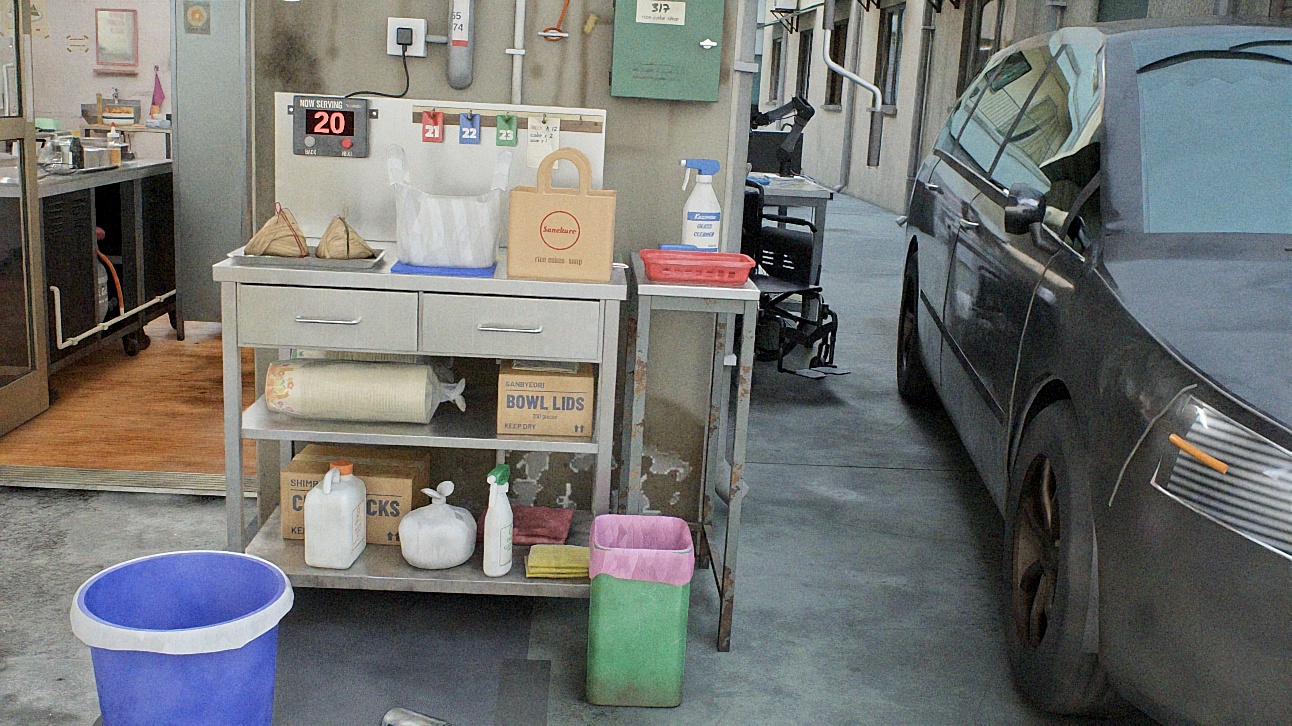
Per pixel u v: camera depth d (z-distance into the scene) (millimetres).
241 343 2381
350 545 2526
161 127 8803
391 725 2148
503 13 2796
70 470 3472
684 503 3091
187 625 2023
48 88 10640
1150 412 1928
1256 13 5989
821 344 5155
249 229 5208
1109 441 2026
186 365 4820
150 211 4995
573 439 2497
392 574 2524
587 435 2519
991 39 10827
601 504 2490
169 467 3570
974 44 10885
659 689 2325
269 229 2421
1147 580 1904
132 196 4781
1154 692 1911
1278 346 1911
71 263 4231
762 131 13533
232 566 2014
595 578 2278
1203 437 1818
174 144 5062
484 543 2539
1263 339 1936
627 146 2879
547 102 2847
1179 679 1857
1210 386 1848
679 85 2745
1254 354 1899
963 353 3390
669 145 2883
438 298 2367
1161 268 2268
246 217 5146
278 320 2362
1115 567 1986
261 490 3032
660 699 2330
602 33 2816
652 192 2906
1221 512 1774
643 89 2744
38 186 3928
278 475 3025
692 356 3004
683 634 2310
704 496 3002
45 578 2739
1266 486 1720
